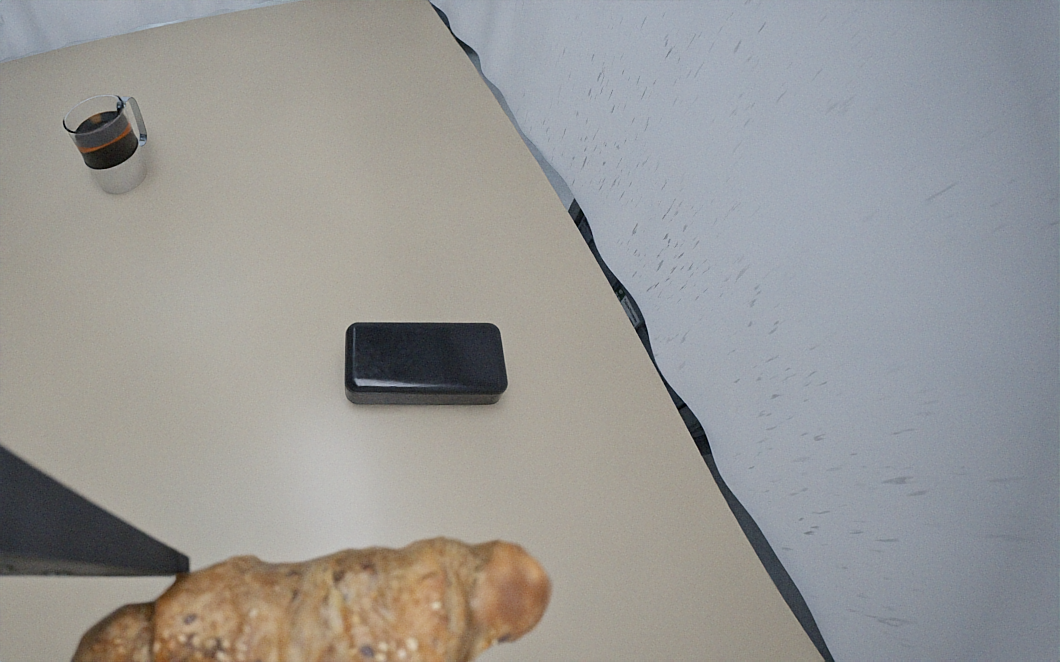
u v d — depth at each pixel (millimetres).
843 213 266
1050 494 223
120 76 797
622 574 361
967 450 240
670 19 369
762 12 291
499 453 424
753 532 1050
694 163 372
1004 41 209
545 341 477
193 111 721
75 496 116
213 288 544
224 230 588
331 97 711
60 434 465
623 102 449
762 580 348
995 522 241
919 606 277
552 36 521
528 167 607
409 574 128
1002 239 217
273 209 599
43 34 854
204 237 585
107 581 391
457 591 123
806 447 313
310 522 407
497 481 411
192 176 643
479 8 701
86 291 557
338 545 395
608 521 383
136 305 540
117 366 501
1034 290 213
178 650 116
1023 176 207
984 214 219
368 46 781
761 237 323
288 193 612
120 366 501
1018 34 205
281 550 396
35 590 389
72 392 489
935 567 266
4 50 871
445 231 561
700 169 368
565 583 362
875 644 299
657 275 451
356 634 116
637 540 373
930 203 232
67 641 367
